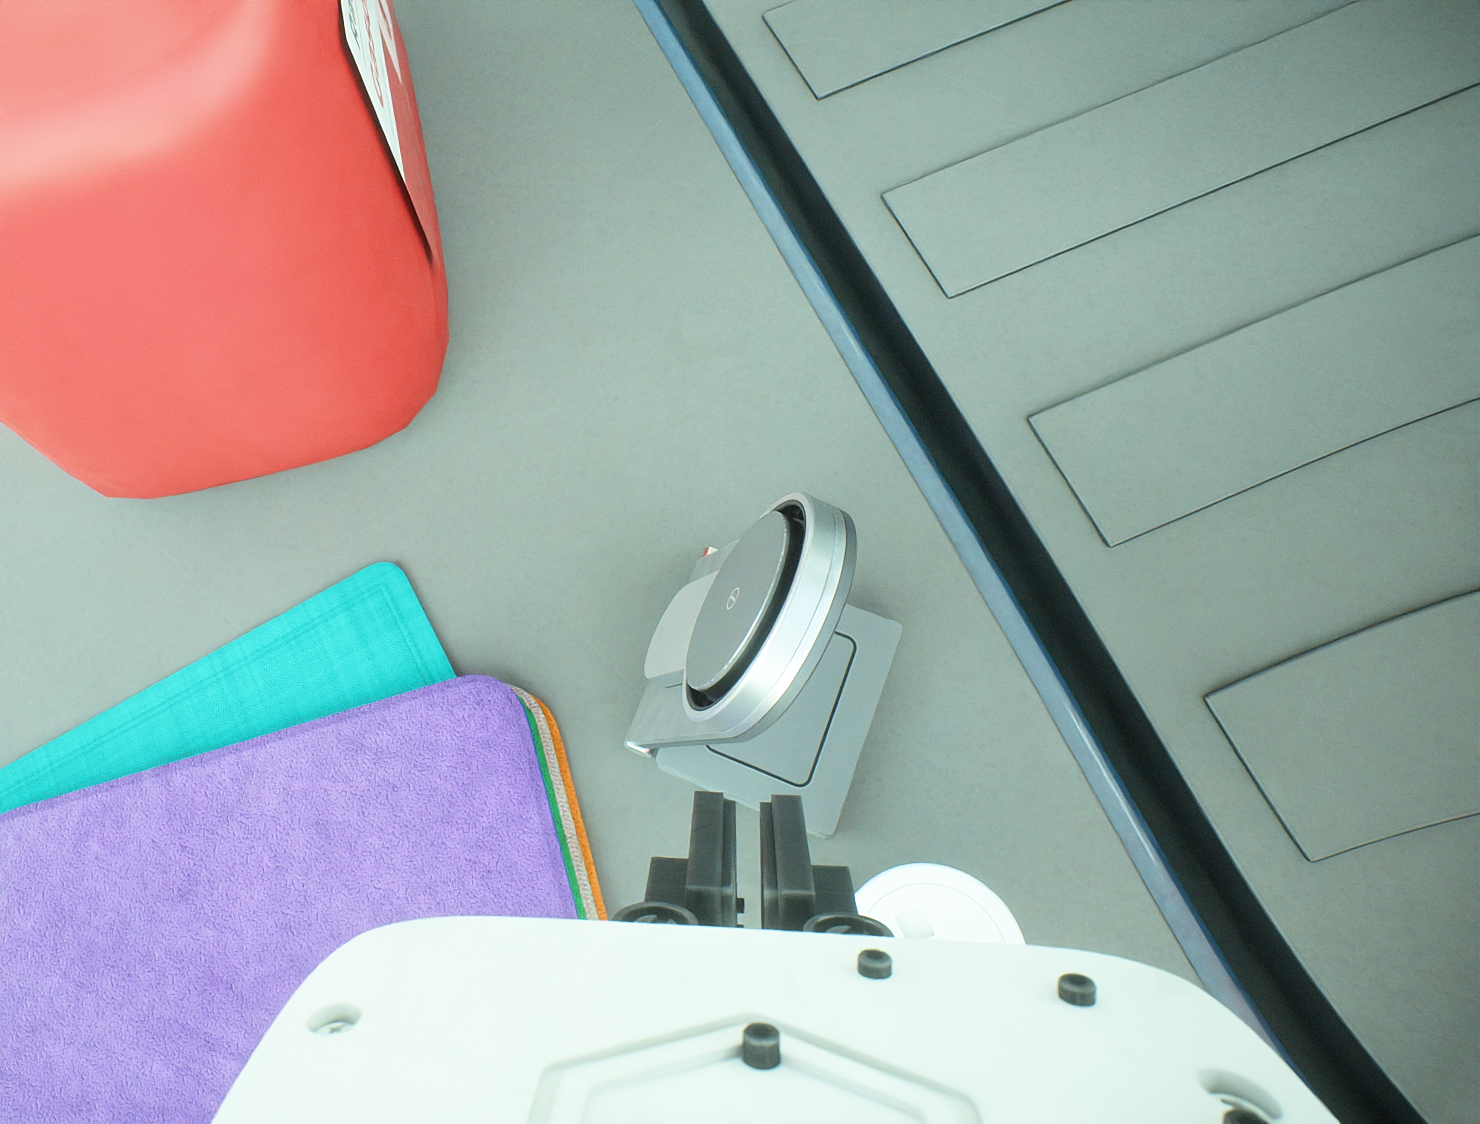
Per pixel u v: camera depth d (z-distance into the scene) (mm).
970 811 395
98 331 373
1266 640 403
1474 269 443
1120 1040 105
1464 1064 350
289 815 424
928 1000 112
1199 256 468
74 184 314
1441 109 476
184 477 472
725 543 449
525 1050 107
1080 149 494
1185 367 446
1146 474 432
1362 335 439
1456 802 372
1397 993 357
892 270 490
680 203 518
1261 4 513
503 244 526
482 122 558
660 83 549
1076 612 425
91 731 460
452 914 400
